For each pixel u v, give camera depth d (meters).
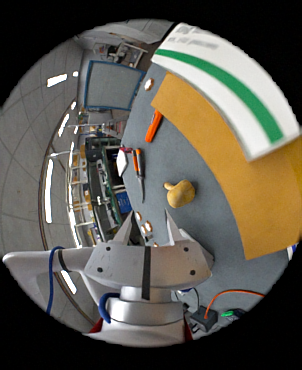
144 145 0.322
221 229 0.128
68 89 2.269
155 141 0.264
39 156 1.485
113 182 2.488
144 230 0.442
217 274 0.113
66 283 0.869
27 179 0.963
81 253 0.111
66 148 4.183
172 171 0.229
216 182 0.135
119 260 0.074
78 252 0.110
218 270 0.115
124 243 0.124
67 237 2.457
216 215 0.139
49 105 1.310
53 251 0.078
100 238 1.484
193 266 0.060
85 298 0.995
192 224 0.193
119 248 0.090
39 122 1.122
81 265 0.094
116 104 1.021
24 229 0.567
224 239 0.119
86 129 8.105
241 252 0.080
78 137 7.851
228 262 0.099
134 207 0.530
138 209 0.480
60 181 3.168
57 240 1.690
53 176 2.484
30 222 0.821
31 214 0.933
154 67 0.160
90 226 5.310
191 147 0.168
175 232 0.132
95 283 0.083
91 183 2.193
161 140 0.241
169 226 0.149
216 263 0.125
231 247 0.102
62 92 1.804
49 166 2.125
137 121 0.334
